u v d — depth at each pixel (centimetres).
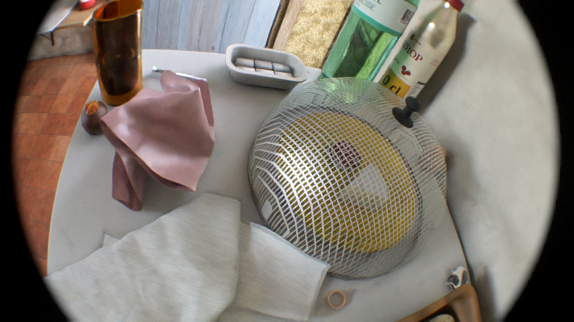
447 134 38.5
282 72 38.9
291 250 22.8
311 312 19.7
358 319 20.8
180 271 18.0
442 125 39.8
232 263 20.6
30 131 79.4
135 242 18.2
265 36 140.3
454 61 35.6
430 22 29.9
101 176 21.3
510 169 24.9
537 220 18.5
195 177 21.7
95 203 19.4
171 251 18.9
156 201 22.4
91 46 125.2
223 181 26.3
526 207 21.0
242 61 37.6
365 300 22.4
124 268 16.5
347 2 132.8
